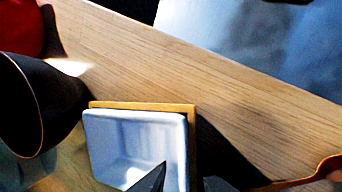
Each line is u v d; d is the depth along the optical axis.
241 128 0.136
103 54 0.181
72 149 0.249
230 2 0.286
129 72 0.171
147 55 0.158
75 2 0.181
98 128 0.152
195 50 0.137
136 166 0.158
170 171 0.146
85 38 0.186
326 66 0.252
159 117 0.110
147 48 0.156
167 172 0.145
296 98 0.115
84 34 0.186
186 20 0.324
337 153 0.112
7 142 0.172
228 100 0.135
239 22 0.287
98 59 0.185
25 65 0.131
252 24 0.280
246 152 0.139
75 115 0.168
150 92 0.166
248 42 0.288
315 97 0.111
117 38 0.168
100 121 0.153
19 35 0.186
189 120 0.115
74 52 0.199
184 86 0.149
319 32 0.246
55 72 0.154
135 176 0.148
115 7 1.180
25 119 0.194
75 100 0.167
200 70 0.139
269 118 0.125
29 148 0.173
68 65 0.209
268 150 0.131
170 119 0.107
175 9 0.328
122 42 0.166
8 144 0.171
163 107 0.122
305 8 0.247
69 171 0.267
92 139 0.150
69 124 0.160
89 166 0.240
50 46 0.216
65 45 0.203
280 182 0.129
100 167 0.158
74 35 0.193
